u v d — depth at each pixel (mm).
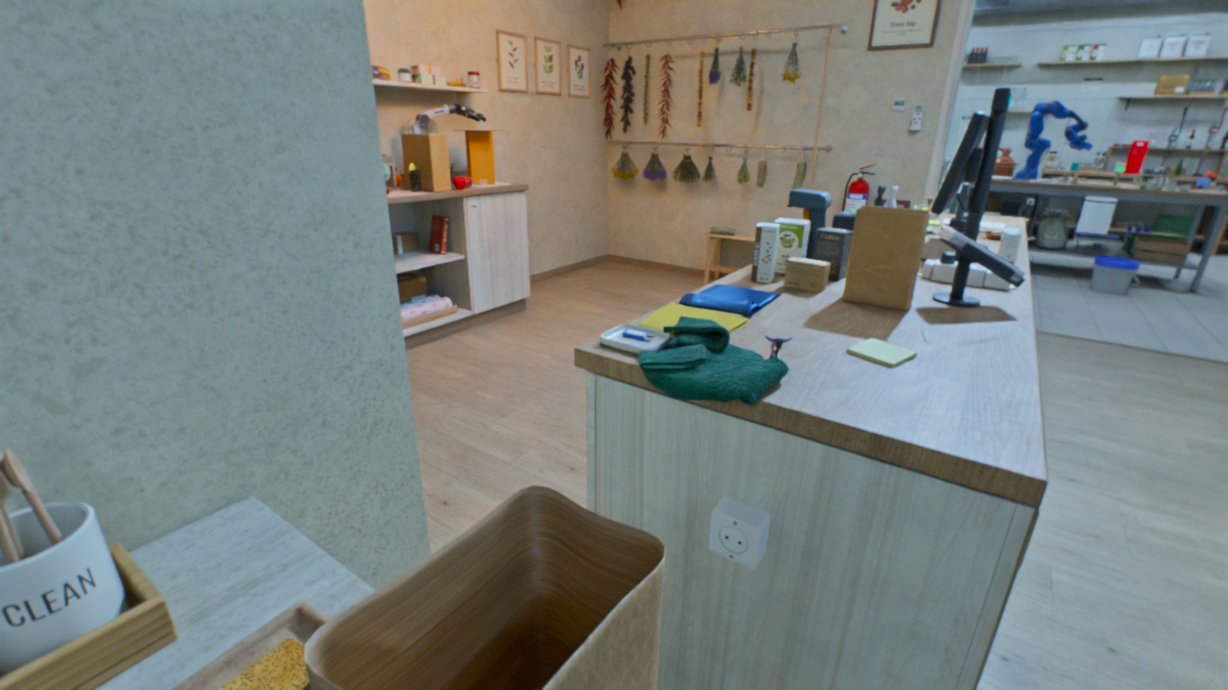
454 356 3216
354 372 575
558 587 266
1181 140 6763
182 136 414
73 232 375
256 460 510
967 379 791
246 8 430
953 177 1574
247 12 431
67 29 351
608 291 4566
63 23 349
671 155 4926
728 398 721
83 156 371
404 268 3145
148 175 402
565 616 268
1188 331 3836
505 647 262
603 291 4563
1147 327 3905
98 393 404
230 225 453
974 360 858
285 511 544
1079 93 7188
